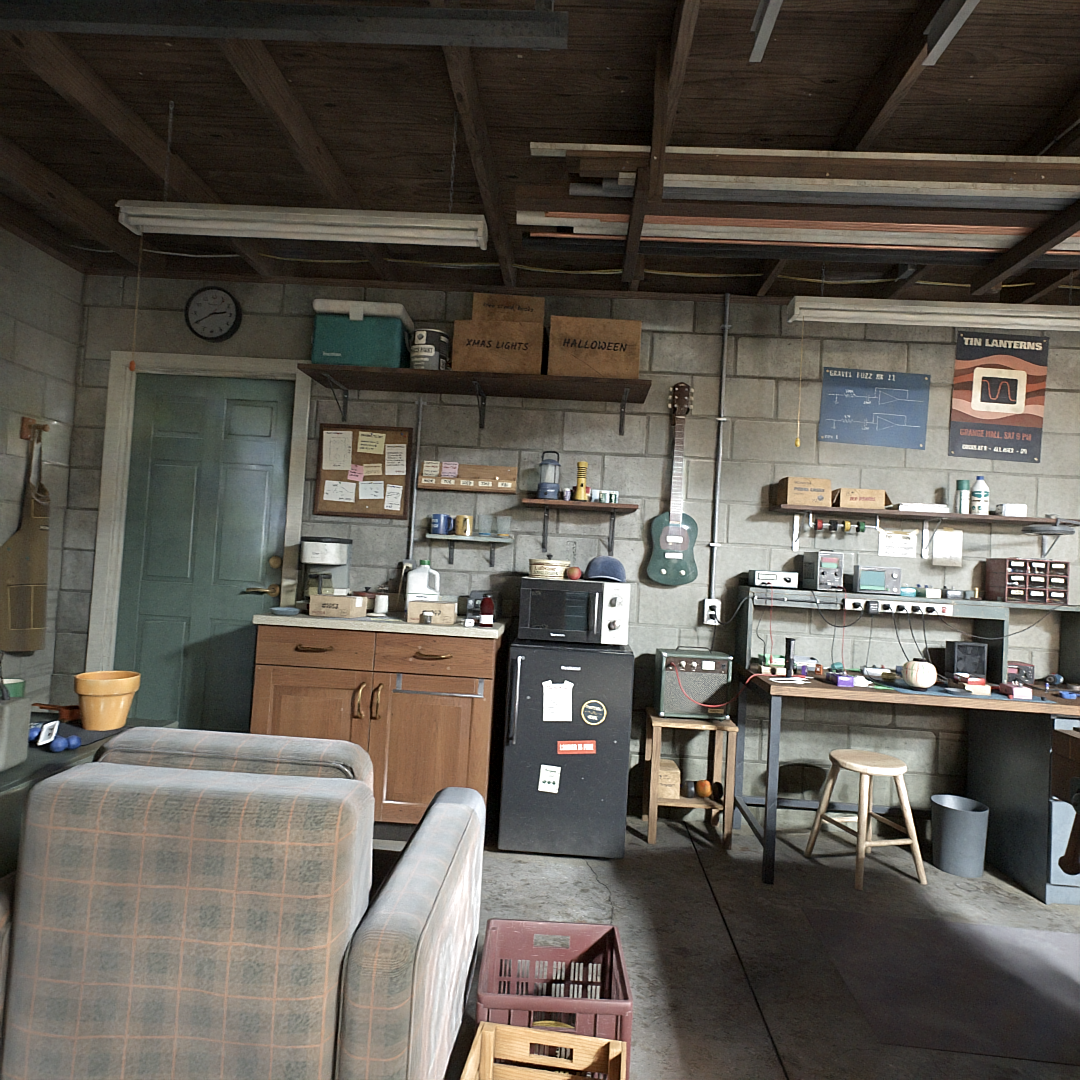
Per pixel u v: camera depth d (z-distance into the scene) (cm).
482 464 359.3
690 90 228.2
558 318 324.3
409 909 123.8
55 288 352.3
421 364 327.9
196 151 281.4
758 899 270.1
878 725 347.2
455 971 148.5
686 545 345.7
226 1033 113.7
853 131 232.6
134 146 257.9
